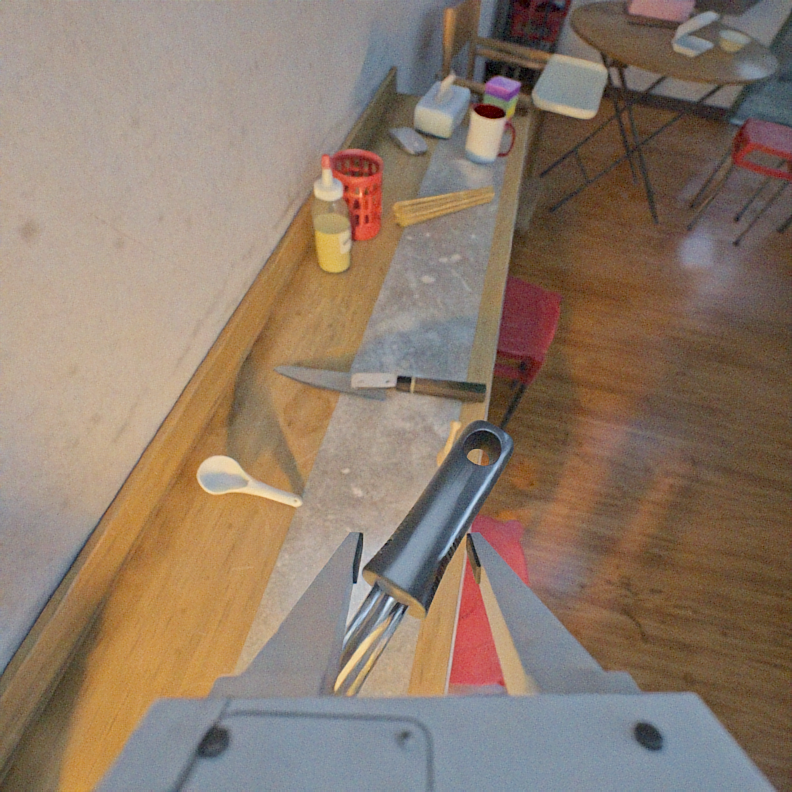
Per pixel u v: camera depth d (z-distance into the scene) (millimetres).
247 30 517
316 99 751
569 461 1494
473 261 838
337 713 95
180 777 81
